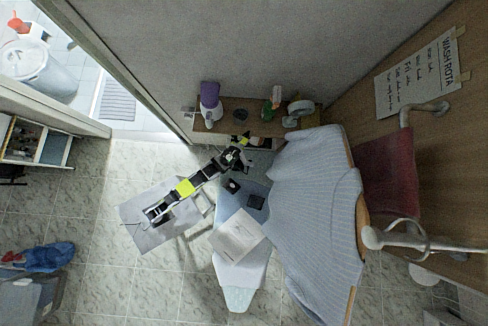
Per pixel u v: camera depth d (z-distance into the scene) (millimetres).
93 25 564
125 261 1921
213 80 810
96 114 2232
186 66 727
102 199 2041
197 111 925
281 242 669
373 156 475
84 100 2266
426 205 427
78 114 1717
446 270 376
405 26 489
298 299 482
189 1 467
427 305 1852
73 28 693
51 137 2037
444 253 355
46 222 1993
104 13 520
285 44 580
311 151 530
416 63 484
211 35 567
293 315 1832
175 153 2143
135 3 483
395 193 399
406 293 1872
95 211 2016
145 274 1898
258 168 1232
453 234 371
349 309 342
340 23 495
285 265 690
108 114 2224
